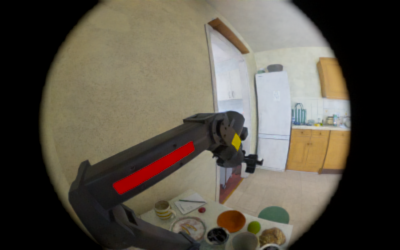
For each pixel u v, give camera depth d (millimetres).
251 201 1131
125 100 403
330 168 825
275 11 678
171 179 584
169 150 136
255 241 168
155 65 489
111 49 318
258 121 1814
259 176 1653
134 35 378
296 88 1627
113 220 67
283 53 1626
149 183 116
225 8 874
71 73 211
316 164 1084
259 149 1845
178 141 145
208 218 387
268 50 1853
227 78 2443
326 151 955
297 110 1551
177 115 607
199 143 172
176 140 144
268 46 1685
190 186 697
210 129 189
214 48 2058
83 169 81
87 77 269
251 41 1636
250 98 1536
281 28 990
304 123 1393
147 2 361
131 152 122
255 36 1439
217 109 874
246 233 205
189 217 389
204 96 768
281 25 918
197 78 711
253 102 1721
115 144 376
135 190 103
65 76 192
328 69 817
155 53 479
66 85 204
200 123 181
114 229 63
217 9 909
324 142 986
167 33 511
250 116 1552
